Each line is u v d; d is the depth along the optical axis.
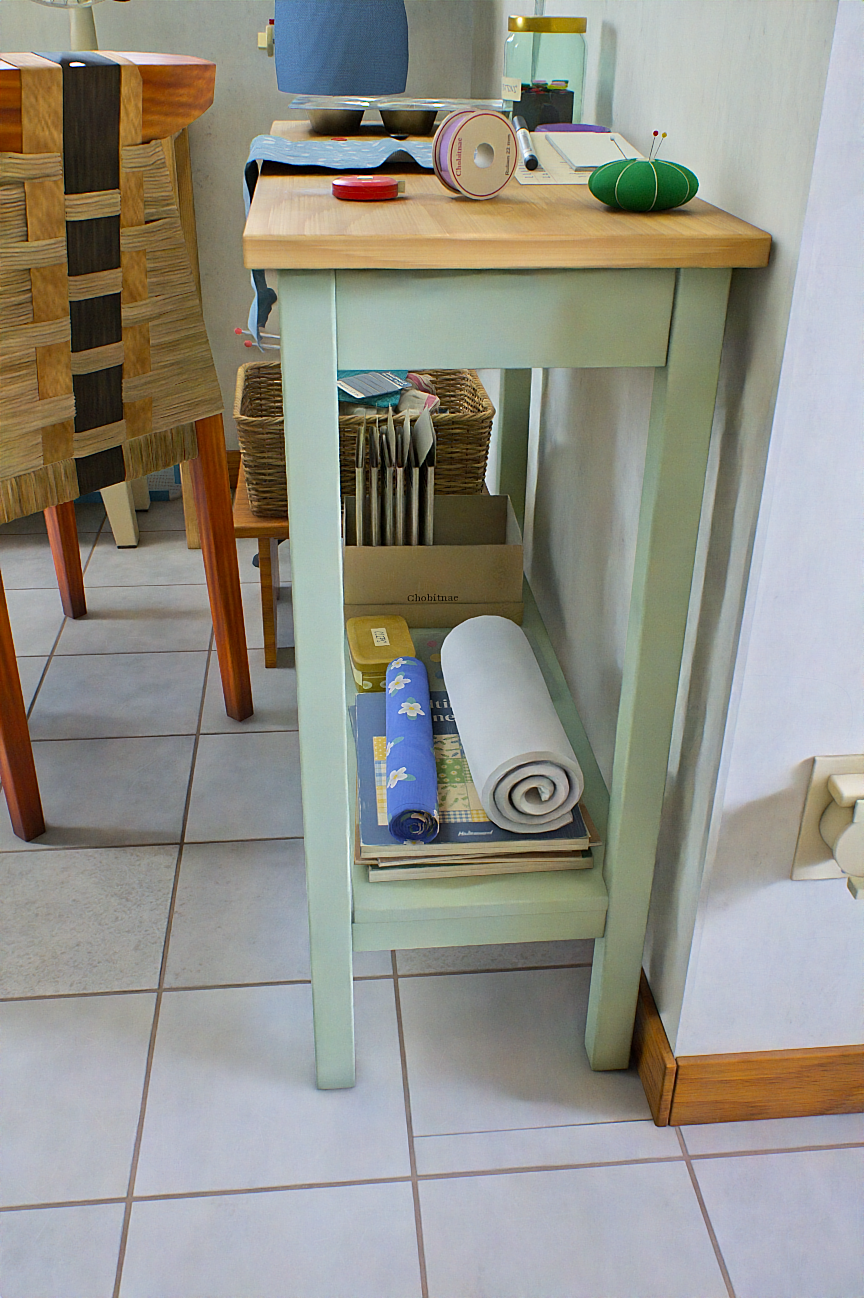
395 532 1.508
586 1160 1.083
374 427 1.565
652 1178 1.068
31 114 1.149
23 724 1.422
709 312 0.818
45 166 1.180
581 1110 1.132
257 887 1.409
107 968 1.288
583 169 1.001
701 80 0.920
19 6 2.098
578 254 0.771
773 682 0.899
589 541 1.362
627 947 1.097
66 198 1.216
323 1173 1.067
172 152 1.935
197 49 2.157
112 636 1.957
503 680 1.150
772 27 0.777
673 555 0.906
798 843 0.971
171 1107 1.128
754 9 0.807
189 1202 1.039
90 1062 1.174
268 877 1.425
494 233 0.762
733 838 0.968
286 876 1.428
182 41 2.148
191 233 2.252
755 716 0.912
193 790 1.580
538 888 1.079
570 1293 0.971
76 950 1.312
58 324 1.273
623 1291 0.973
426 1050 1.194
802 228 0.740
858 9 0.681
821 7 0.702
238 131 2.229
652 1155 1.089
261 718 1.740
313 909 1.038
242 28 2.148
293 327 0.796
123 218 1.285
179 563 2.214
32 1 1.902
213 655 1.905
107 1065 1.171
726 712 0.911
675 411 0.850
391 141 1.113
